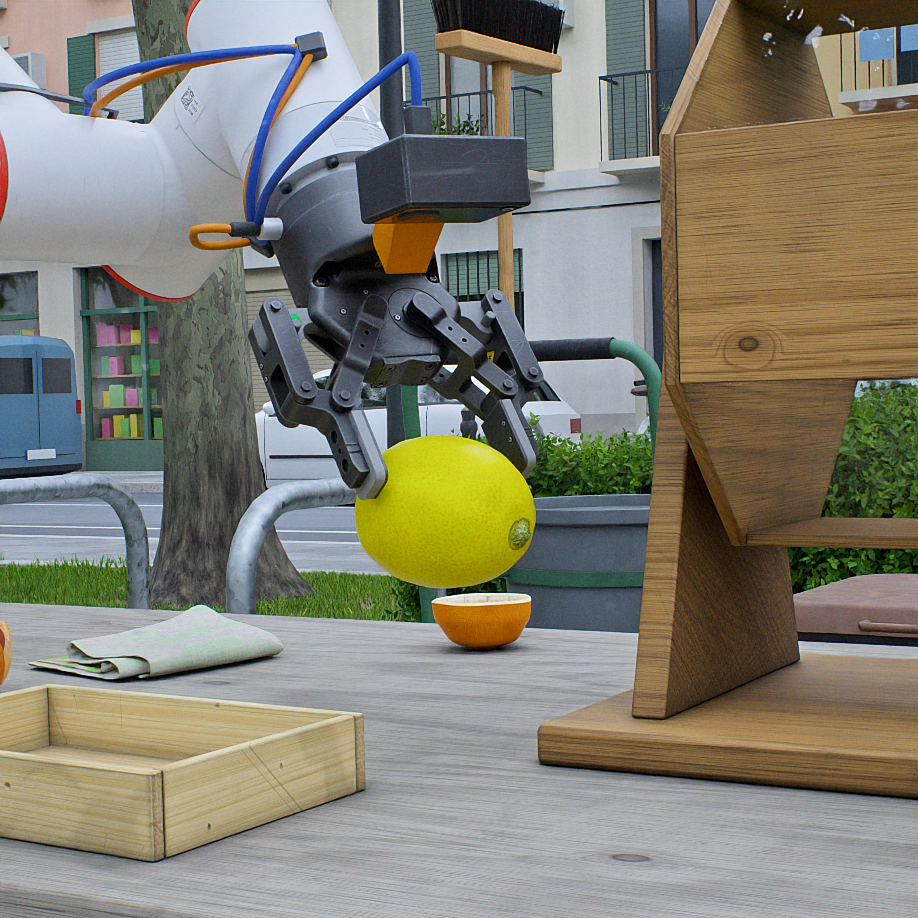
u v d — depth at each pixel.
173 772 0.679
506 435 0.843
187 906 0.611
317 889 0.628
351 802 0.763
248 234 0.858
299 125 0.871
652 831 0.698
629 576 2.589
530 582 2.659
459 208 0.786
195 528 7.153
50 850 0.693
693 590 0.859
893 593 2.479
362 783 0.783
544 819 0.723
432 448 0.805
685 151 0.771
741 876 0.630
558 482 5.015
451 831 0.707
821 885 0.616
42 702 0.881
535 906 0.600
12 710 0.864
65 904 0.632
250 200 0.878
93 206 0.902
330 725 0.764
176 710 0.838
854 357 0.737
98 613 1.488
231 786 0.708
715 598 0.884
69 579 8.303
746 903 0.597
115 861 0.674
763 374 0.758
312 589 7.310
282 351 0.807
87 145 0.902
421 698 1.023
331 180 0.856
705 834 0.691
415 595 5.280
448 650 1.215
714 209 0.766
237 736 0.818
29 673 1.160
